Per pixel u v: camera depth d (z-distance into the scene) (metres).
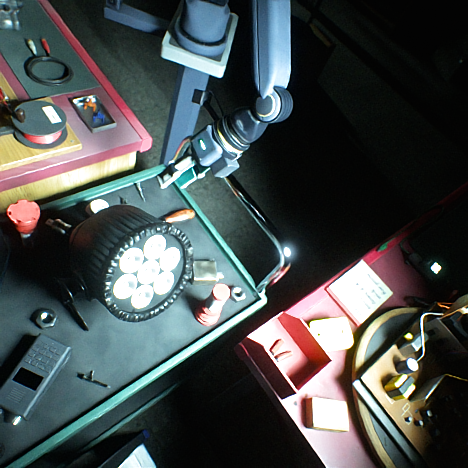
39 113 0.770
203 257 0.853
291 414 0.709
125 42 2.440
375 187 2.400
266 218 0.770
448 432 0.716
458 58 3.392
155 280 0.623
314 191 2.219
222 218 1.920
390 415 0.700
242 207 1.997
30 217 0.661
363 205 2.279
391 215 2.304
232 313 0.801
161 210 0.887
